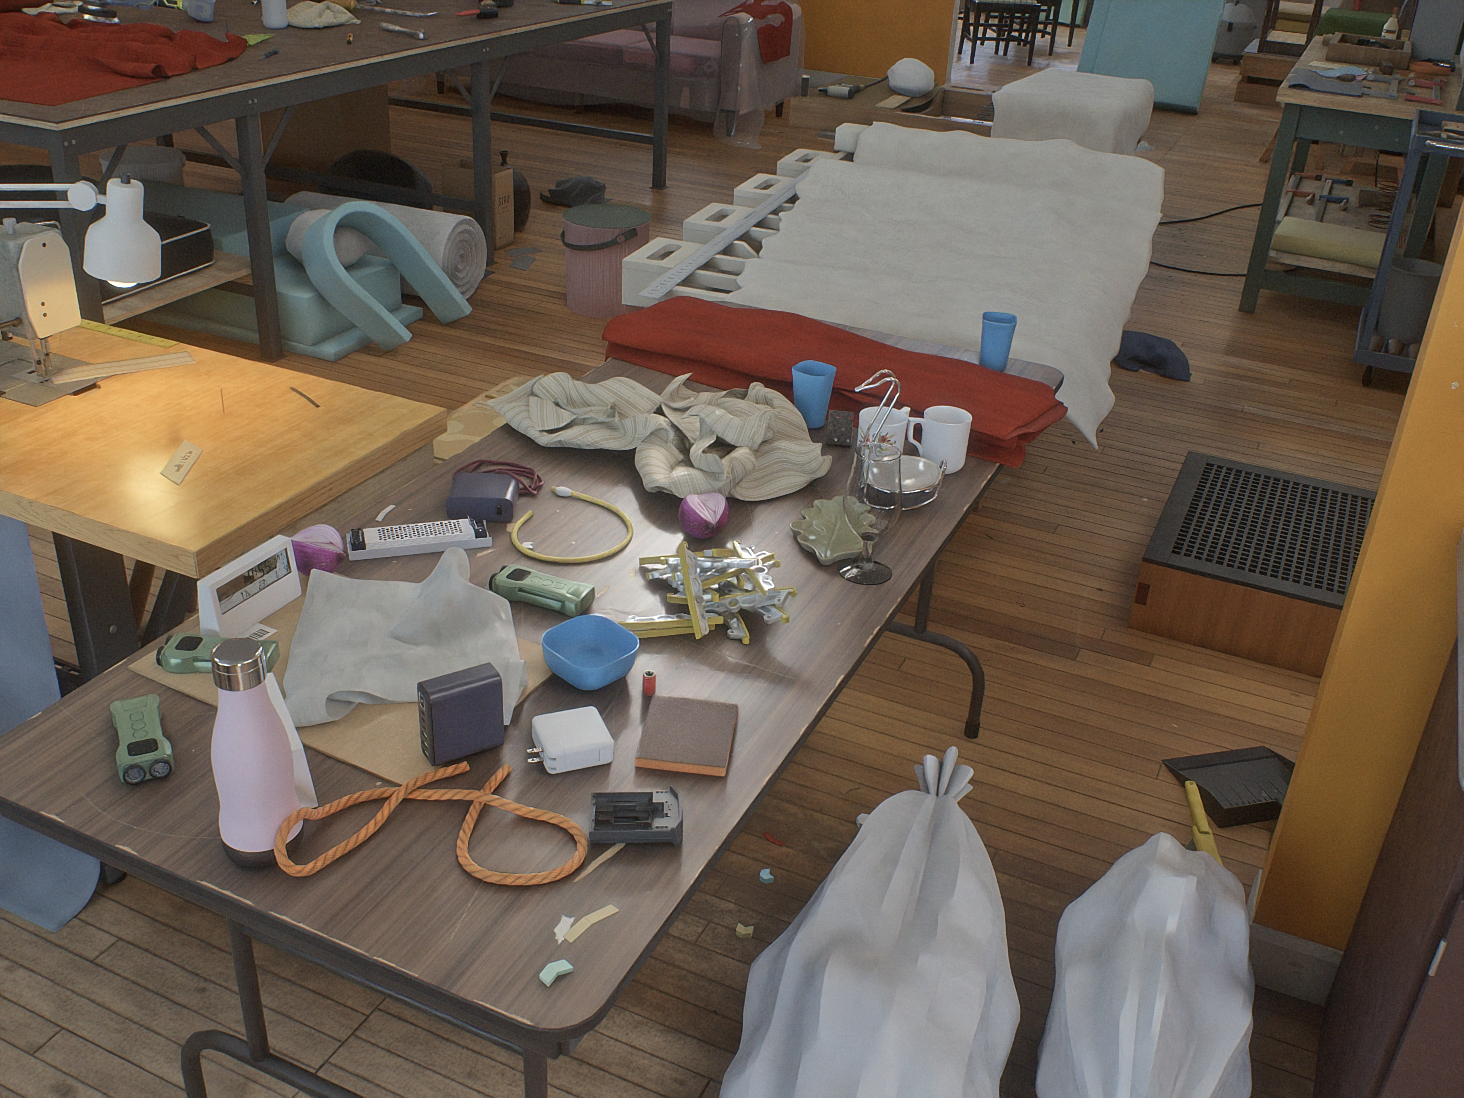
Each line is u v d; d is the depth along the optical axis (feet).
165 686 5.160
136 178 17.318
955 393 7.754
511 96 27.620
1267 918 7.213
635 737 5.037
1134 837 8.421
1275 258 17.448
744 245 11.438
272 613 5.624
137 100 12.203
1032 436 7.510
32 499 6.239
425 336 15.395
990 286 10.639
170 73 13.294
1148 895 5.842
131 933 7.294
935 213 12.483
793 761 8.926
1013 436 7.237
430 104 22.797
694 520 6.274
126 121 12.008
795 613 5.862
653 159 21.464
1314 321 17.540
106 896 7.523
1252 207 22.705
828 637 5.707
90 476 6.470
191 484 6.449
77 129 11.564
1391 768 6.577
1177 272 19.123
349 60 14.400
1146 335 16.058
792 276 10.593
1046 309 10.238
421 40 15.737
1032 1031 7.029
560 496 6.715
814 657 5.568
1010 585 11.102
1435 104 15.988
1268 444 13.926
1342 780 6.711
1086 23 42.305
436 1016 5.091
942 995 5.724
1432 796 5.645
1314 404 14.975
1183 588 10.274
